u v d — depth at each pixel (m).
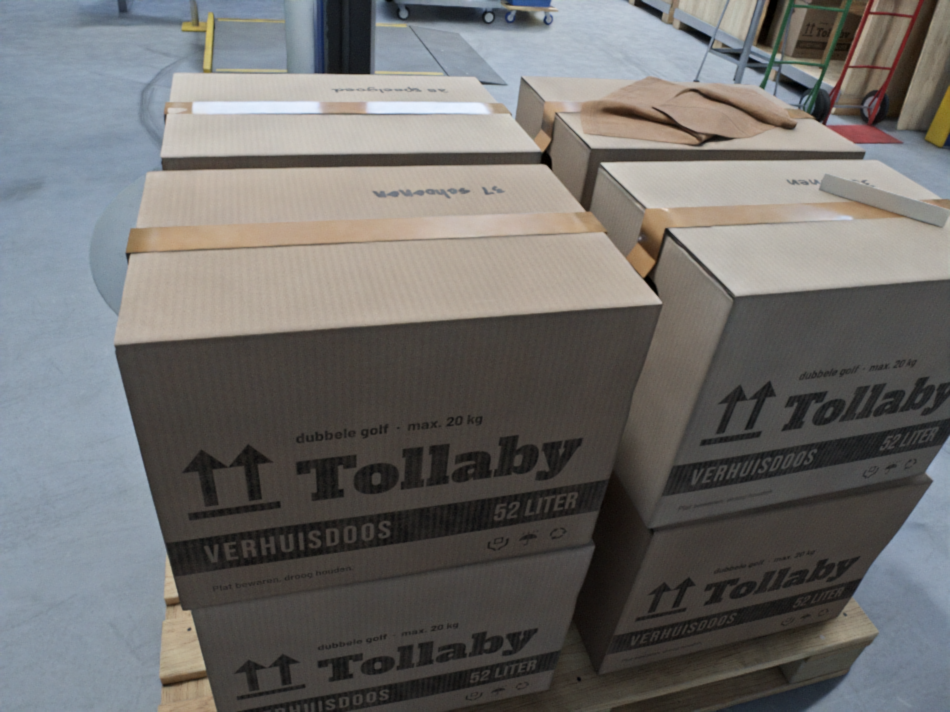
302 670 0.897
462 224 0.761
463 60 4.345
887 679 1.339
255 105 0.986
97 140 2.927
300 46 3.068
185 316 0.584
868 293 0.764
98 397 1.726
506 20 5.367
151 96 3.394
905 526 1.663
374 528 0.761
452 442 0.713
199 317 0.585
